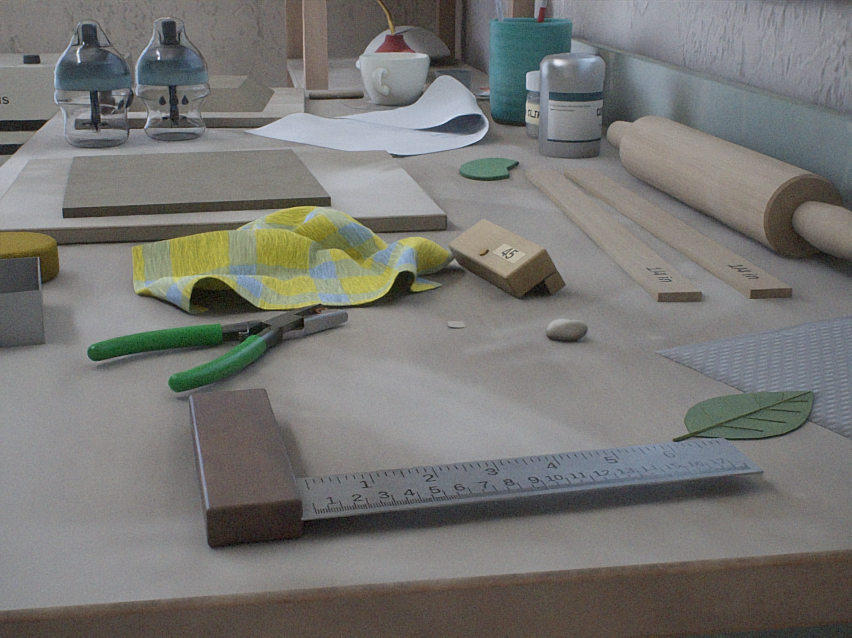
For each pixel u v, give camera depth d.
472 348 0.650
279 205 0.925
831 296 0.751
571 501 0.473
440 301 0.736
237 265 0.770
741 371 0.616
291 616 0.407
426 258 0.769
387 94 1.596
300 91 1.652
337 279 0.776
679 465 0.485
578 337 0.661
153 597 0.402
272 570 0.420
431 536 0.444
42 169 1.079
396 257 0.780
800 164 0.937
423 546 0.437
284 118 1.411
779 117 0.970
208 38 2.643
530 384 0.598
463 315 0.708
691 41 1.257
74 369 0.615
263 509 0.434
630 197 1.009
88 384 0.594
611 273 0.800
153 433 0.536
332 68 2.284
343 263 0.789
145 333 0.633
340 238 0.816
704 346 0.654
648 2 1.384
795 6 1.020
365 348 0.650
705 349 0.649
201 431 0.497
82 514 0.460
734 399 0.576
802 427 0.547
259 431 0.498
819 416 0.558
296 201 0.927
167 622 0.400
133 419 0.551
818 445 0.527
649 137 1.048
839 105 0.952
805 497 0.477
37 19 2.578
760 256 0.846
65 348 0.646
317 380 0.601
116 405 0.567
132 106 1.447
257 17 2.646
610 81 1.410
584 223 0.915
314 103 1.631
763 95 1.000
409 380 0.602
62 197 0.962
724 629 0.436
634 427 0.546
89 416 0.554
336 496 0.457
